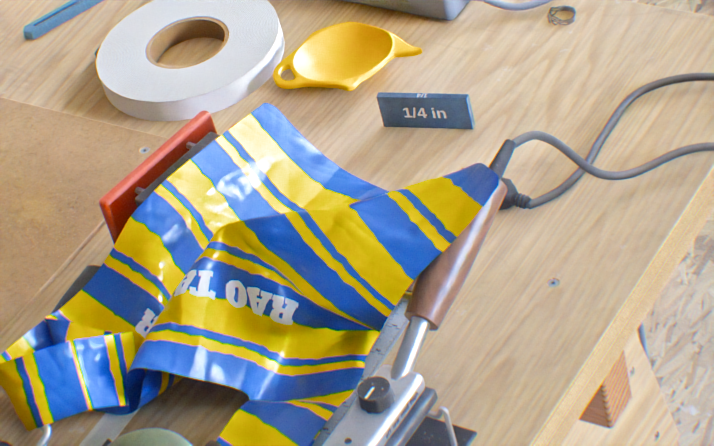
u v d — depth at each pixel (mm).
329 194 1616
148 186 1605
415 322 1389
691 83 1648
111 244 1652
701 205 1557
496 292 1511
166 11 1855
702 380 2554
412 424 1366
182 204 1584
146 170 1622
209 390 1497
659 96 1644
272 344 1488
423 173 1635
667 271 1528
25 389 1445
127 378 1453
